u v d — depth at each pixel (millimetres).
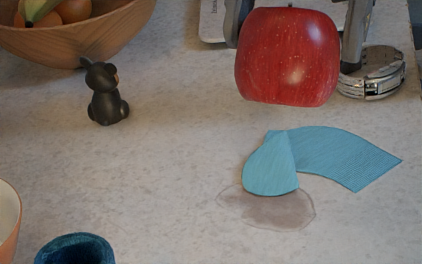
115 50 1044
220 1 1115
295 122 932
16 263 821
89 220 854
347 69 977
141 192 876
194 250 804
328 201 831
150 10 1035
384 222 800
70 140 958
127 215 852
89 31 974
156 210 853
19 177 920
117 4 1132
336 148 886
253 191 852
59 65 1041
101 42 999
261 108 959
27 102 1027
